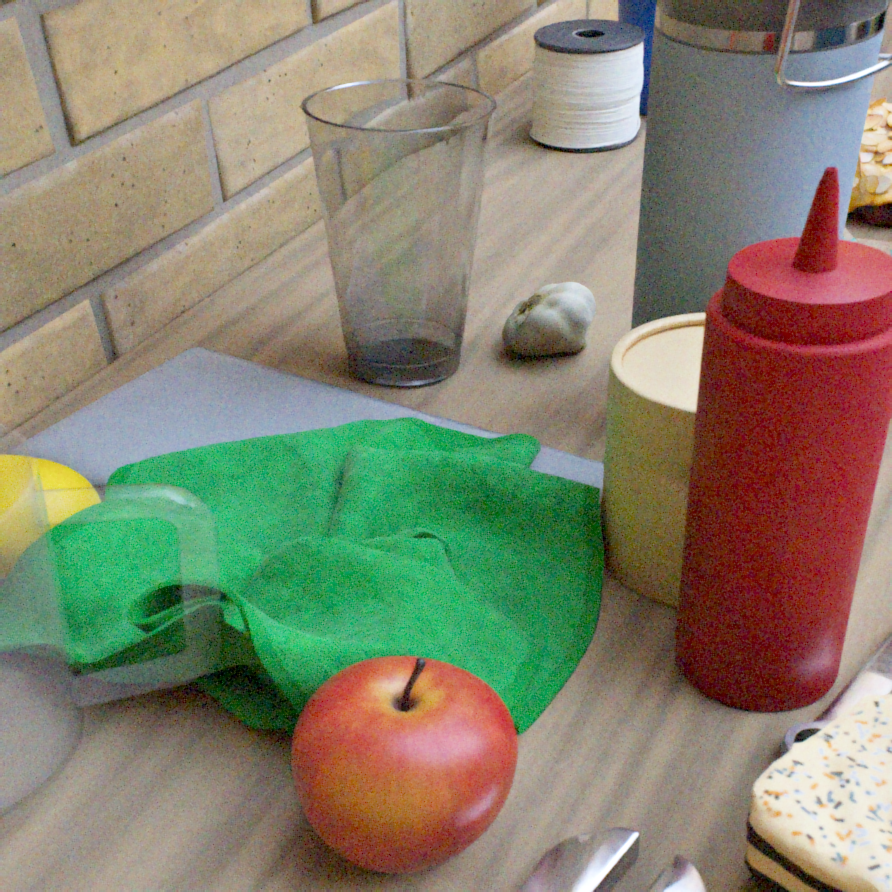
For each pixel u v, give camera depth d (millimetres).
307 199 839
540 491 526
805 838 373
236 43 731
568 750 452
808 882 383
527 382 663
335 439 588
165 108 697
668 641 497
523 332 663
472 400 649
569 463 592
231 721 467
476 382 664
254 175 781
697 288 547
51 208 633
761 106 494
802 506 406
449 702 391
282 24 766
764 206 519
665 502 485
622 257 784
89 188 654
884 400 392
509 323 673
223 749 456
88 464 597
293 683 428
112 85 649
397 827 375
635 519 500
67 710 474
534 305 668
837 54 486
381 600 464
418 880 409
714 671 462
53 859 420
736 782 439
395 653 436
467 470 533
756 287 376
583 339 676
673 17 497
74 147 642
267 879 411
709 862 413
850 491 407
